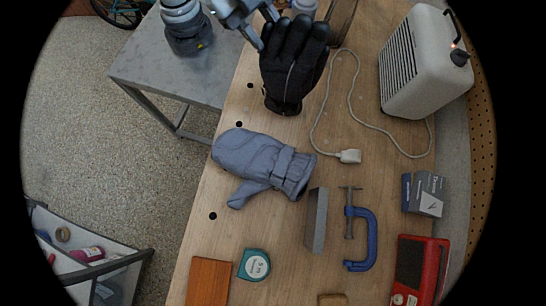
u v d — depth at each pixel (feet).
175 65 2.391
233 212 1.589
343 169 1.680
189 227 1.558
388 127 1.781
